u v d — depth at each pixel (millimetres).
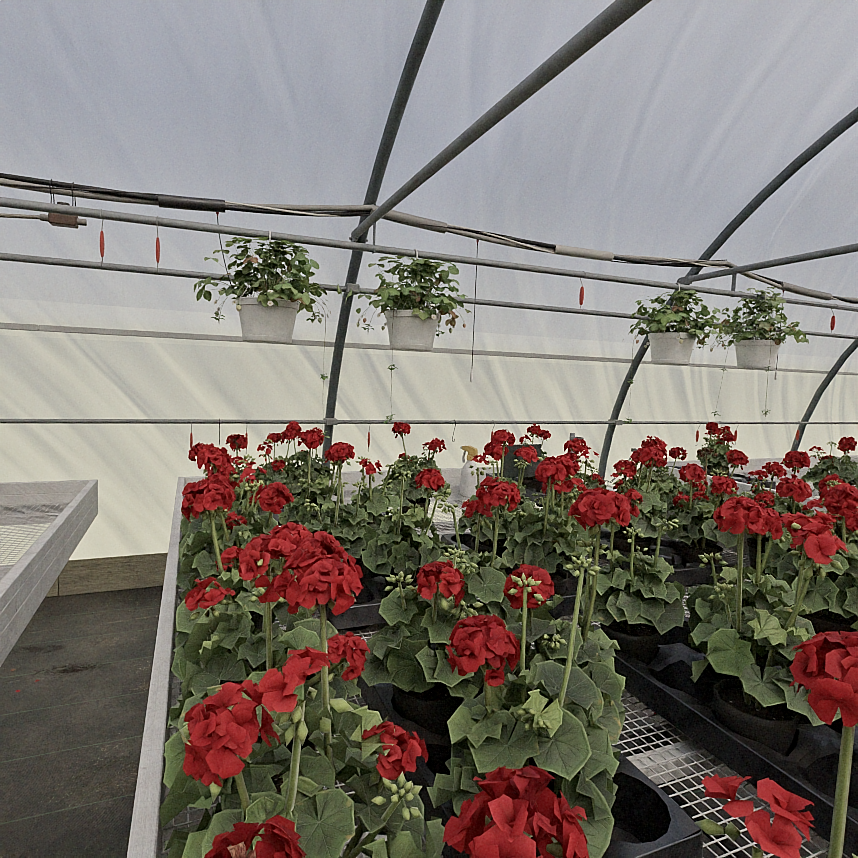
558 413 4243
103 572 3276
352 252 2944
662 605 1007
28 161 2280
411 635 818
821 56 2471
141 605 3120
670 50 2350
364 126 2457
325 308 3184
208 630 687
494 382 3909
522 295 3518
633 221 3271
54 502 2219
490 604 959
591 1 2110
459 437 4006
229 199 2604
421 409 3807
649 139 2784
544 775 298
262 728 404
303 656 412
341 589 494
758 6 2202
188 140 2350
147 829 584
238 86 2207
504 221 3066
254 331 2280
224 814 414
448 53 2236
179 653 821
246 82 2200
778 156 3043
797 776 721
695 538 1552
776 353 3418
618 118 2640
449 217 2966
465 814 283
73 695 2259
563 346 3915
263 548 593
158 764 679
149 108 2215
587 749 546
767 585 948
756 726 793
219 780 377
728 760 801
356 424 3679
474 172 2772
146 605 3123
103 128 2240
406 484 1978
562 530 1281
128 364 3027
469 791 556
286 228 2790
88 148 2291
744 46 2372
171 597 1166
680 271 3722
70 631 2790
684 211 3292
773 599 942
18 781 1789
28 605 1333
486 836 260
